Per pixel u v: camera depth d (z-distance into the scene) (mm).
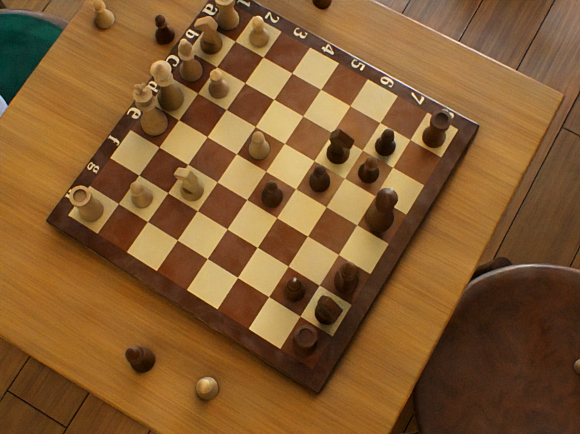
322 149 929
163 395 865
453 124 937
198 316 874
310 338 816
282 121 940
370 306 876
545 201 1702
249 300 878
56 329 887
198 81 956
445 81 971
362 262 890
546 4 1842
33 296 898
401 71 975
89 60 984
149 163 926
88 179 921
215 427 854
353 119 940
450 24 1828
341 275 839
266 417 857
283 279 885
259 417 857
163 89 910
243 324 870
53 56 986
